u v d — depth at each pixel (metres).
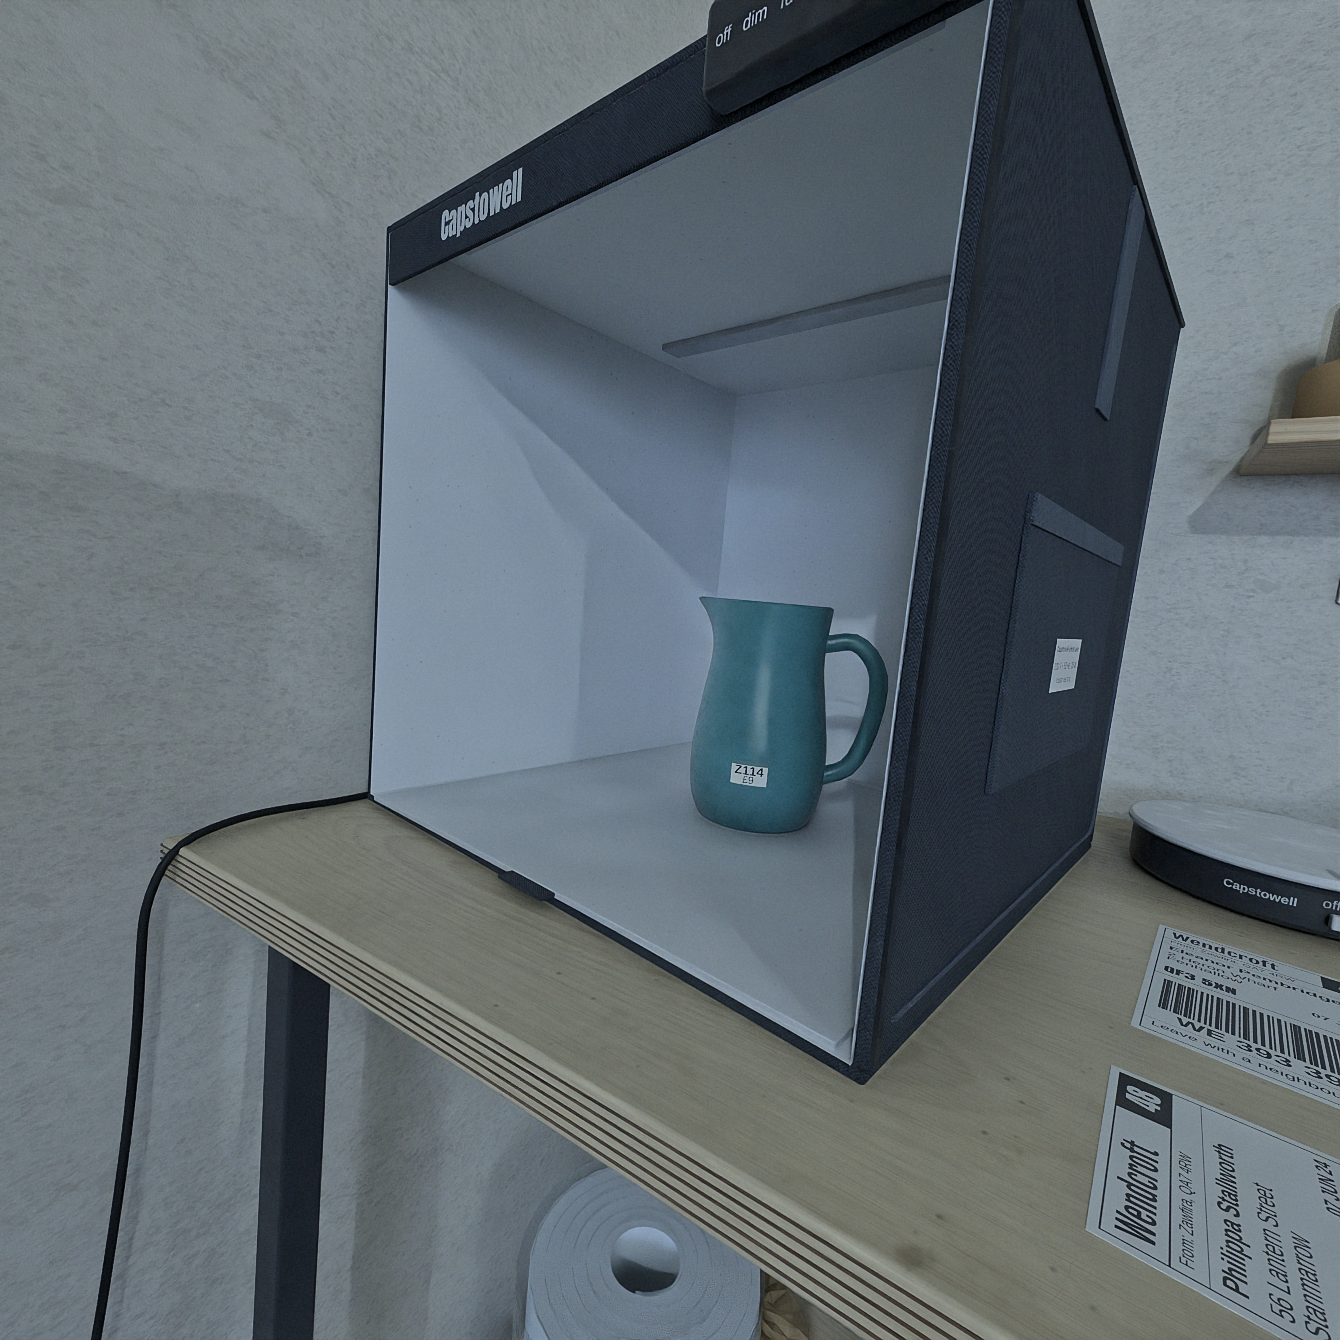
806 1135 0.238
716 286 0.520
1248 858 0.457
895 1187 0.220
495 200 0.402
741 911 0.379
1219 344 0.641
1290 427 0.520
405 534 0.524
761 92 0.275
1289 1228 0.221
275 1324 0.488
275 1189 0.479
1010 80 0.223
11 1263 0.423
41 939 0.411
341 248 0.500
